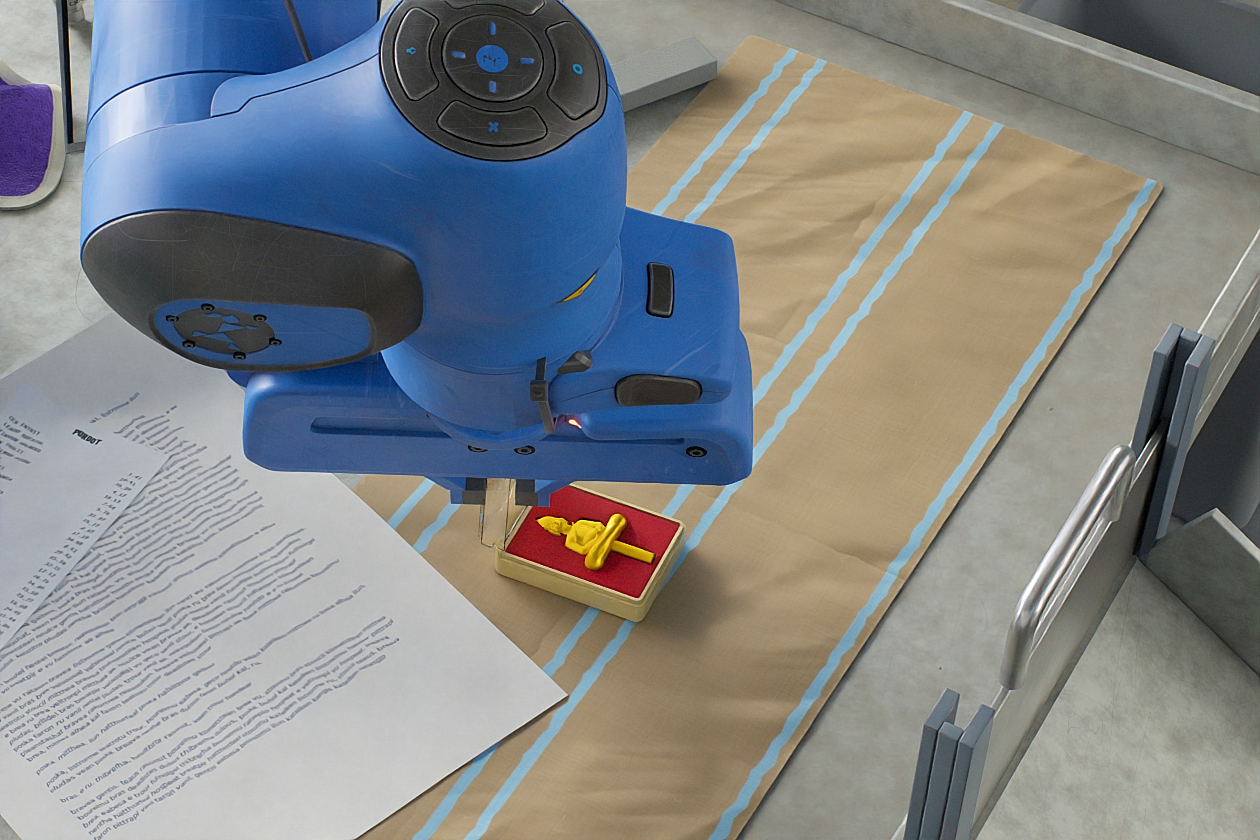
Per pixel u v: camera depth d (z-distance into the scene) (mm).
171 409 1200
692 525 1159
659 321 937
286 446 1024
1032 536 1161
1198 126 1331
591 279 876
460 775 1062
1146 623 1142
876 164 1329
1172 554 1143
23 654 1100
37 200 1294
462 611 1120
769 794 1062
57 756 1065
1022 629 983
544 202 818
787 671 1104
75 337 1202
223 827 1042
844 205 1307
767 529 1159
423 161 801
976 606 1133
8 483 1165
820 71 1379
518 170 803
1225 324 1200
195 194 823
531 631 1114
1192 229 1304
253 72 842
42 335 1232
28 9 1401
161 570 1134
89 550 1141
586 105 815
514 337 892
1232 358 1246
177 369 1213
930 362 1232
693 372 934
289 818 1046
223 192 822
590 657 1106
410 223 825
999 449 1197
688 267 950
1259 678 1162
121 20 863
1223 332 1196
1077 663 1113
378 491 1167
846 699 1096
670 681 1098
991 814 1059
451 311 871
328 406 991
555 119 807
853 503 1170
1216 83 1320
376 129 805
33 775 1058
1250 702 1154
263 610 1118
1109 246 1291
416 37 808
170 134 831
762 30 1404
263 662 1099
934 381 1224
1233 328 1211
